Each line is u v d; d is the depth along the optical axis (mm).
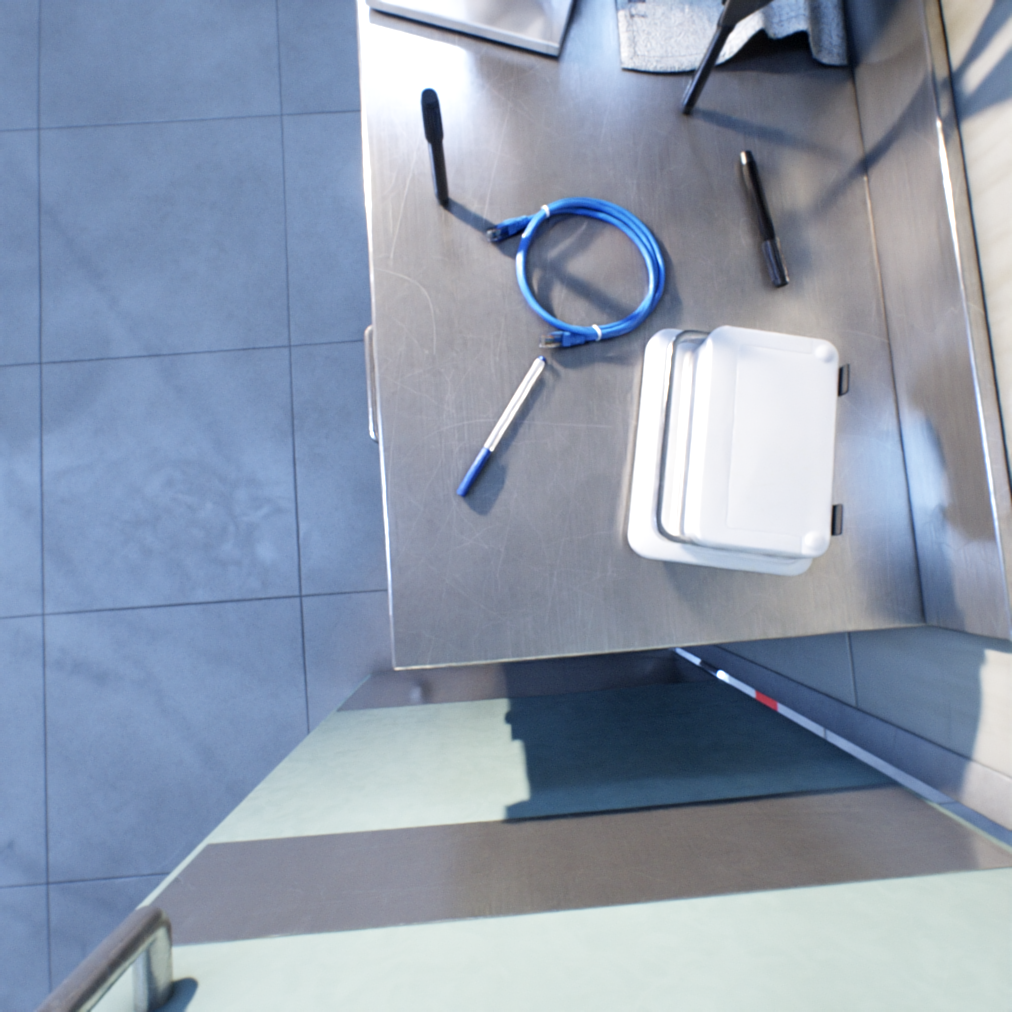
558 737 797
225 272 1401
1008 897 395
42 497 1347
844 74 562
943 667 525
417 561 515
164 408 1371
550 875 463
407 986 356
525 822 555
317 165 1428
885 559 525
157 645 1327
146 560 1341
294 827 581
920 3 474
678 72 558
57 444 1358
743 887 427
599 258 541
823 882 426
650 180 548
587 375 532
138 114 1427
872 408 536
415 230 539
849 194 553
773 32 543
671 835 510
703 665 1132
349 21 1461
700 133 554
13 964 1264
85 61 1435
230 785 1306
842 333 541
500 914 418
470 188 543
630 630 514
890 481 531
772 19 544
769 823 517
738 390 466
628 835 516
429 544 516
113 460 1358
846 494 529
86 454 1357
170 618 1332
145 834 1293
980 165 450
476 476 517
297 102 1440
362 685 1203
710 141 553
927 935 365
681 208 547
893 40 506
